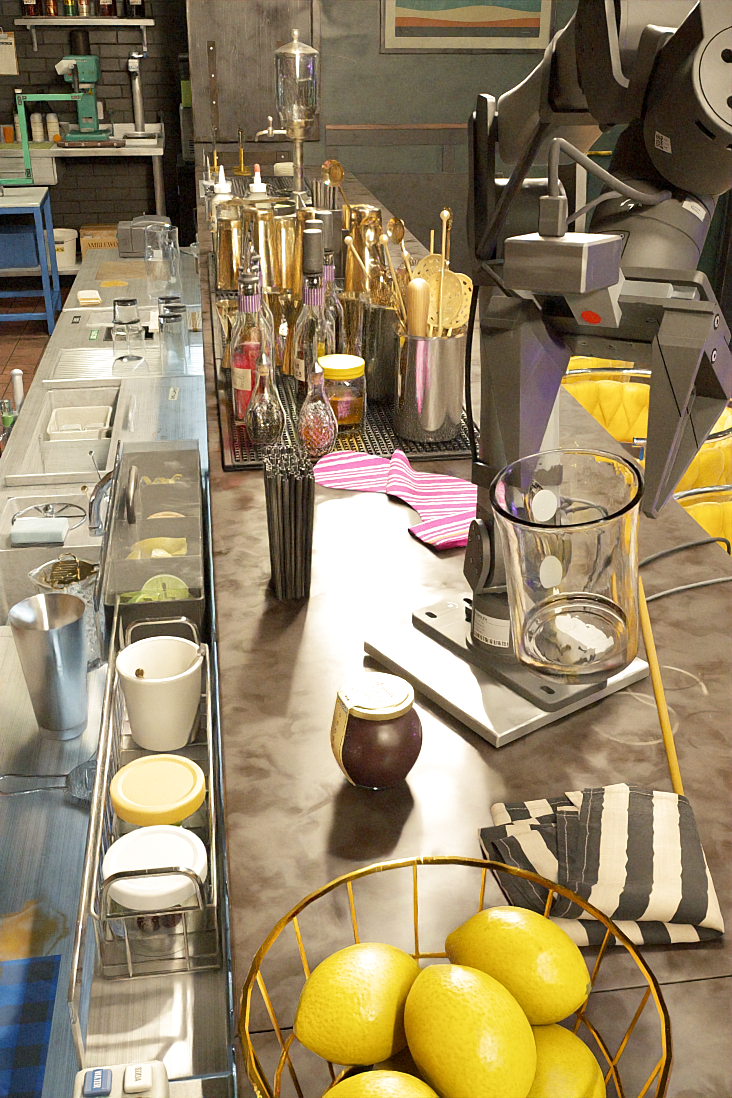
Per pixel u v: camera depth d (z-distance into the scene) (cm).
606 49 58.3
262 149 501.0
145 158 681.5
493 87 503.7
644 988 67.2
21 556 188.0
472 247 83.4
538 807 82.1
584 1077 53.4
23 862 118.8
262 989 54.6
